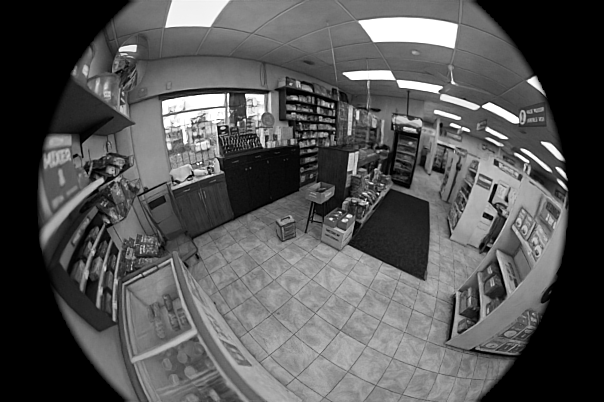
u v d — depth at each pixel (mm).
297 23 970
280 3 575
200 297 774
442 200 3446
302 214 2851
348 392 490
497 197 1266
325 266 1780
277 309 1265
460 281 1168
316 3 583
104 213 405
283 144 2937
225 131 2198
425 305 1083
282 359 807
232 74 1865
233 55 1626
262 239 2215
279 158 2954
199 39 864
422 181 4957
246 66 1955
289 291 1465
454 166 2880
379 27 806
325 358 815
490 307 354
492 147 3748
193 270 1556
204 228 2185
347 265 1778
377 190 2841
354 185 2296
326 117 4172
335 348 895
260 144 2586
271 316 1191
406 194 3731
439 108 3262
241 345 788
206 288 1366
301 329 1081
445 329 724
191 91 1550
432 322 870
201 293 894
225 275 1579
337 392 506
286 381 619
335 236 1979
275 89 2600
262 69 2203
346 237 2025
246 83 2139
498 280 429
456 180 2948
